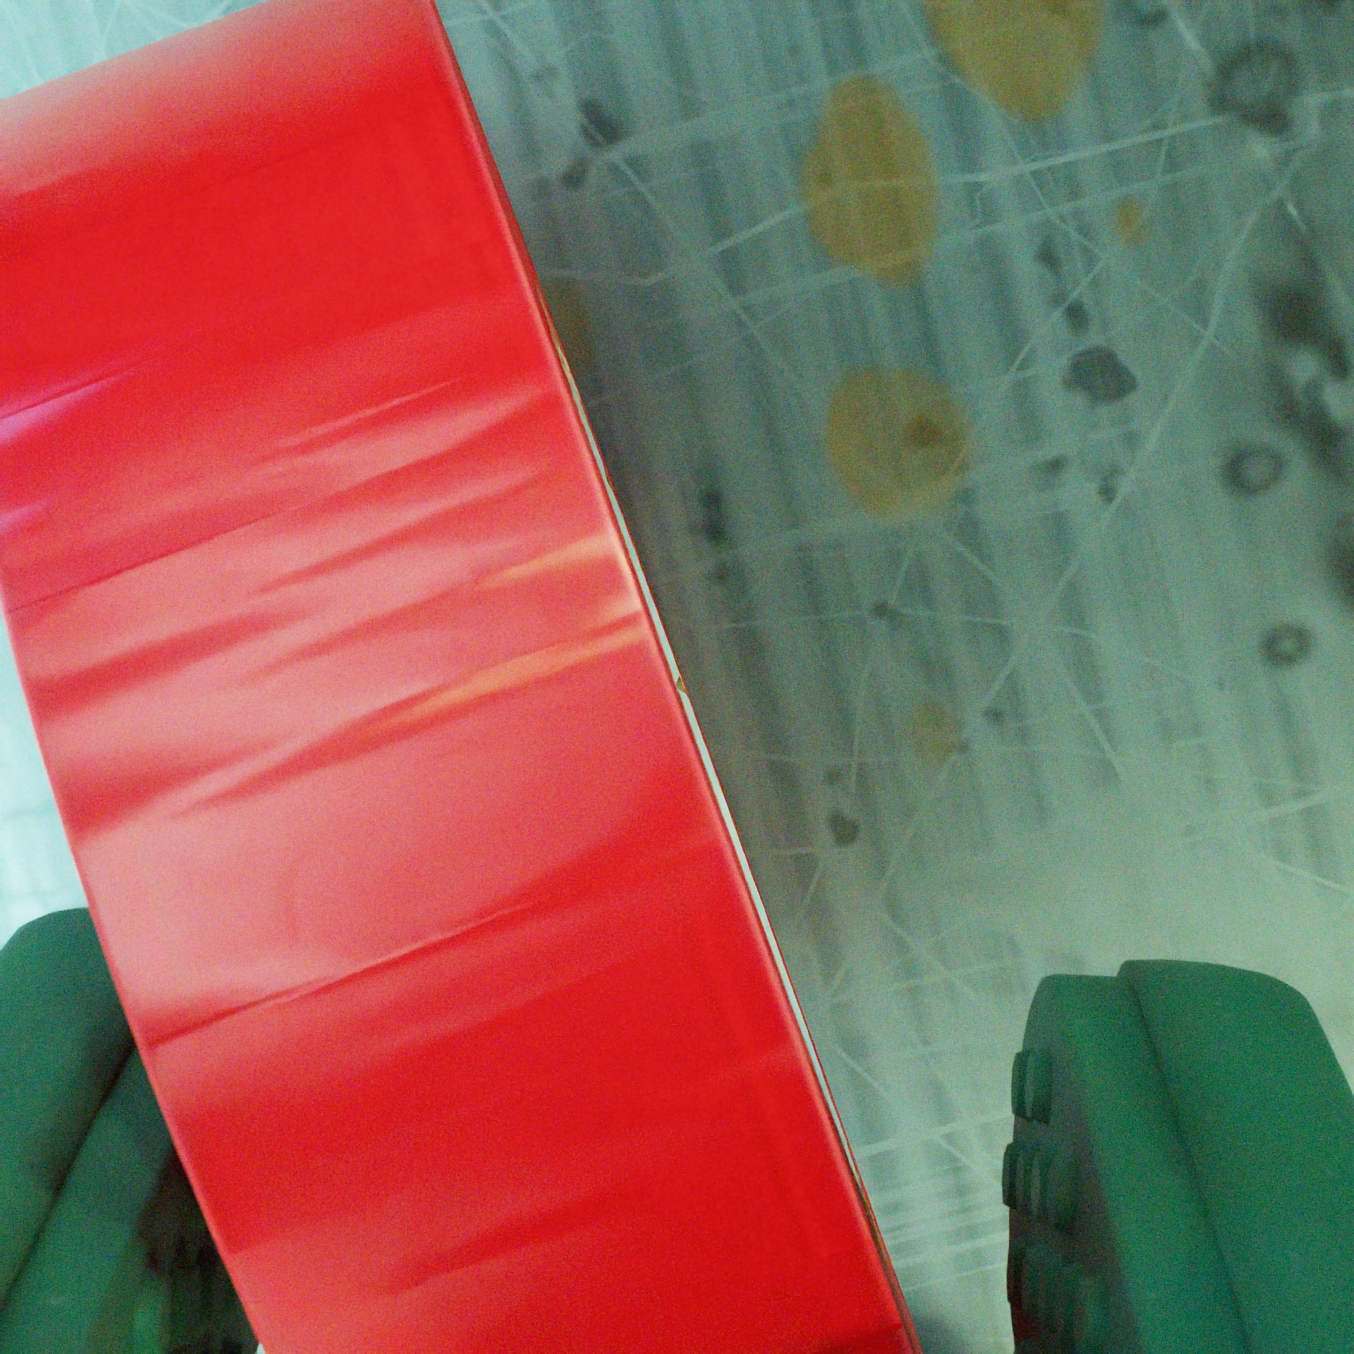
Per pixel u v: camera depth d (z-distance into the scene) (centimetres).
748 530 15.2
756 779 15.5
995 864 15.7
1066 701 15.5
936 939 15.7
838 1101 15.9
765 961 7.9
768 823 15.5
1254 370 15.2
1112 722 15.5
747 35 14.7
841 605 15.3
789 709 15.4
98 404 8.3
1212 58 14.9
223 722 7.9
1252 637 15.5
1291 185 15.0
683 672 15.4
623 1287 8.1
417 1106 7.9
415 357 8.2
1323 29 14.9
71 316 8.6
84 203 8.9
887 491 15.2
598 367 15.0
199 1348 9.2
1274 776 15.6
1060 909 15.7
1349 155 15.0
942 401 15.2
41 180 9.1
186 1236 8.9
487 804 7.9
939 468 15.2
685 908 7.9
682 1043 7.9
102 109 9.5
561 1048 7.9
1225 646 15.5
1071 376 15.2
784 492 15.2
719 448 15.1
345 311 8.3
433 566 8.0
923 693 15.5
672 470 15.2
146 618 8.0
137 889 7.9
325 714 7.9
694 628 15.3
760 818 15.5
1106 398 15.2
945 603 15.4
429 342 8.2
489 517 8.0
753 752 15.5
